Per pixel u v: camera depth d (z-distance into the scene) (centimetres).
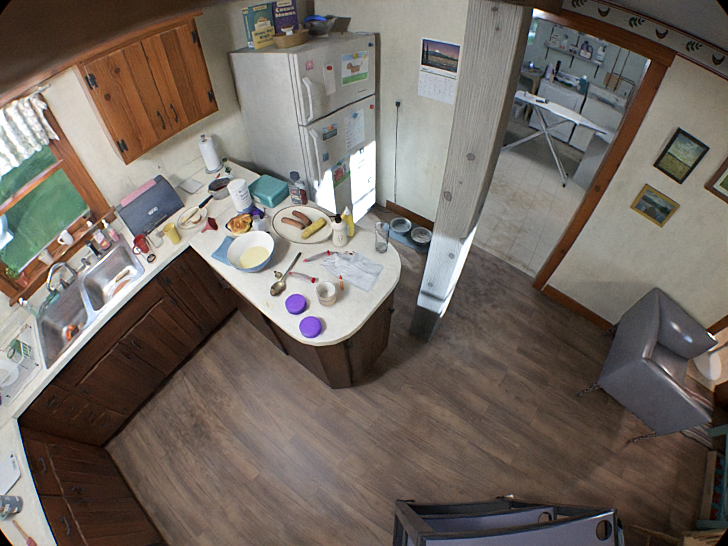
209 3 11.9
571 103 348.3
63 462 94.4
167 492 138.4
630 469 133.2
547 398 176.1
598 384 151.7
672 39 68.5
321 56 140.6
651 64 81.8
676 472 122.0
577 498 129.9
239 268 123.5
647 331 125.7
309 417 177.7
